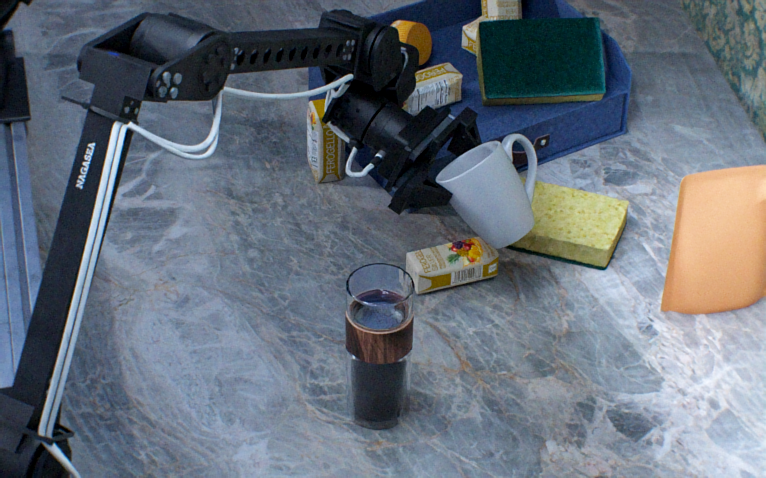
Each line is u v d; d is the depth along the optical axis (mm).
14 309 2183
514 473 2054
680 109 2577
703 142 2520
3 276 2227
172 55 1778
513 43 2444
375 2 2769
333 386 2153
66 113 2547
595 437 2098
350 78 2118
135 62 1721
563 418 2120
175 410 2120
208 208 2396
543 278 2303
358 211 2396
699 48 2691
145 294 2269
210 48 1782
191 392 2142
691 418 2123
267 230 2364
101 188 1713
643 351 2206
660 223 2388
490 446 2085
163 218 2379
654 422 2117
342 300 2266
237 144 2500
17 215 2326
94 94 1733
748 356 2202
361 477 2046
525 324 2239
